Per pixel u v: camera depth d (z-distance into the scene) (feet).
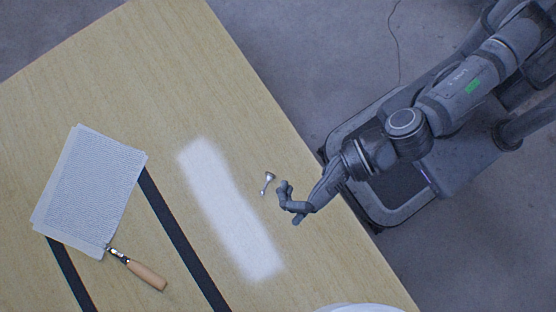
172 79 3.759
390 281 3.340
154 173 3.556
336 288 3.330
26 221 3.449
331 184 2.197
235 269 3.368
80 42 3.858
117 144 3.613
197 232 3.439
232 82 3.750
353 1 6.885
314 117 6.403
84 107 3.700
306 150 3.602
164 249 3.404
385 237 5.975
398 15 6.826
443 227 6.002
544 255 5.878
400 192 5.315
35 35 6.775
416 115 2.105
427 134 2.112
